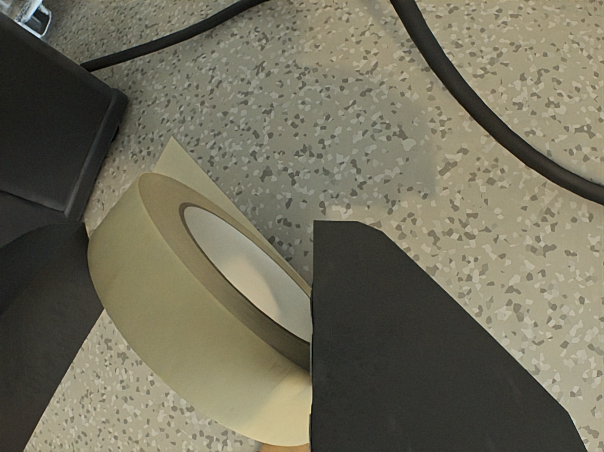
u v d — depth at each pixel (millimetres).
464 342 64
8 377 69
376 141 167
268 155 182
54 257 88
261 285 152
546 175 131
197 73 207
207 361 83
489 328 138
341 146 171
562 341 129
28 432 73
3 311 70
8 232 170
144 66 223
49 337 85
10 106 154
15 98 155
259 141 185
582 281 130
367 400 55
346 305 73
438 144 158
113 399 184
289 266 168
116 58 200
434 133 159
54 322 87
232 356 83
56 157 183
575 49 146
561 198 138
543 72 149
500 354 61
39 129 170
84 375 193
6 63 146
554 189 140
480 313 140
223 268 150
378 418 52
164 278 84
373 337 66
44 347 82
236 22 206
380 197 161
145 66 222
